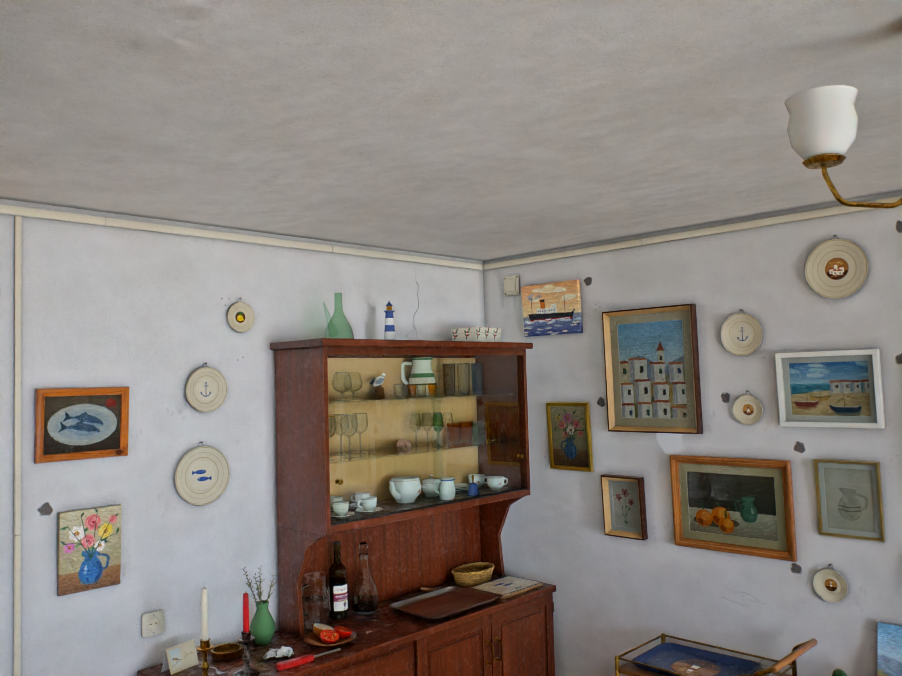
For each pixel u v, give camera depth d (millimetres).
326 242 3434
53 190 2437
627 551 3508
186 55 1471
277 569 3165
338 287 3466
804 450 2979
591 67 1582
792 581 3002
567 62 1554
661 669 2915
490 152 2158
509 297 4019
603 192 2667
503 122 1908
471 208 2860
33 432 2551
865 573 2823
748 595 3120
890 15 1385
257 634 2939
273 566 3153
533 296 3873
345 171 2311
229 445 3046
